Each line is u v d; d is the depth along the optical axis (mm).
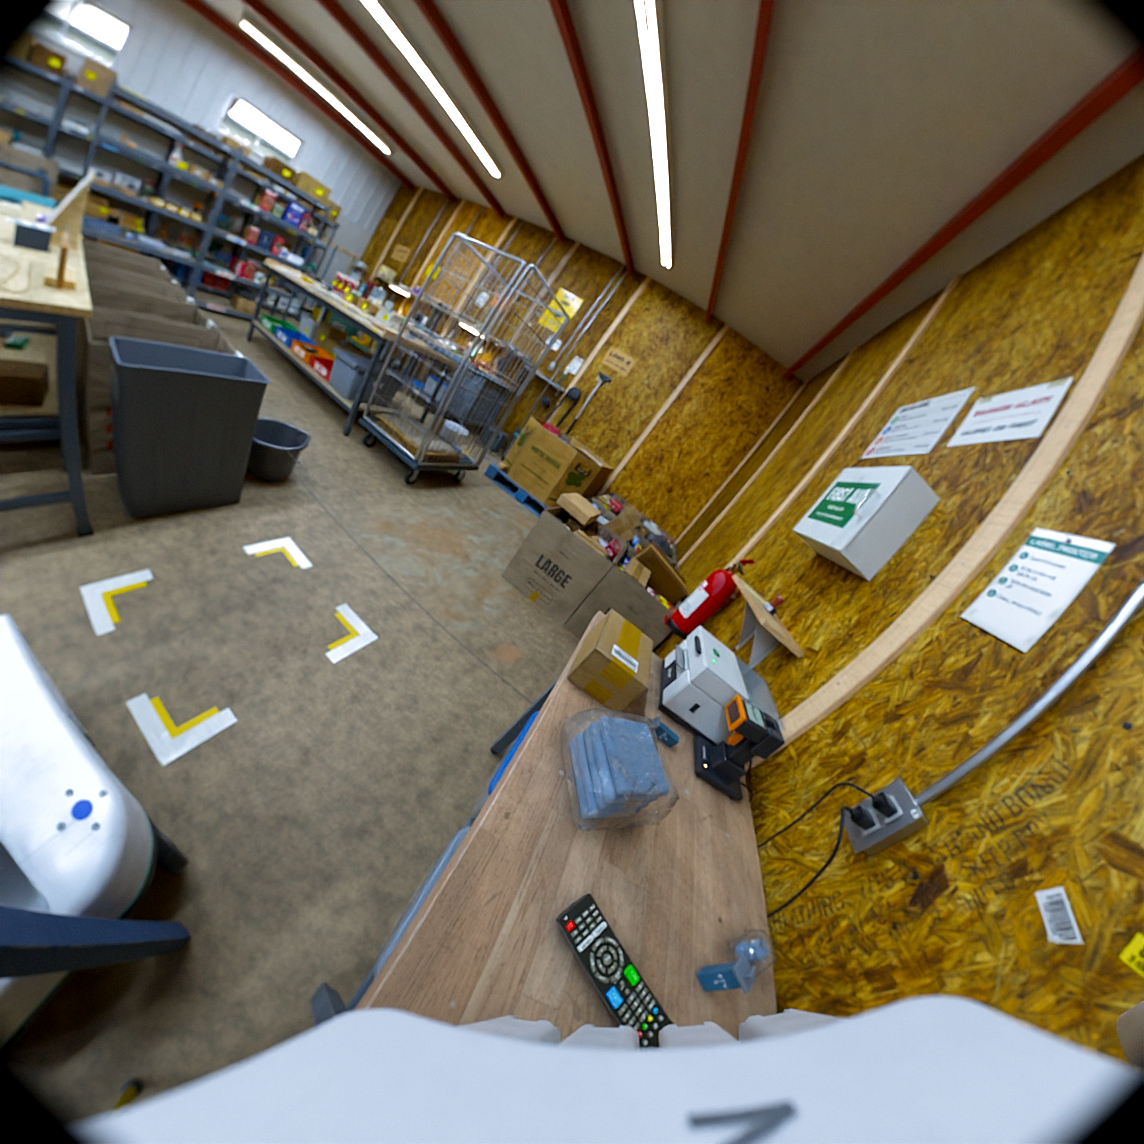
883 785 363
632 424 3949
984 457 501
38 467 438
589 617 1923
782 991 234
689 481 3940
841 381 1948
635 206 2202
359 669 975
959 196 605
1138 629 133
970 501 499
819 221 1289
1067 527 268
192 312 1042
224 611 765
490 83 1292
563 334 3857
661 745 546
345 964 365
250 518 1074
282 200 2604
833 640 701
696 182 1579
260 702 677
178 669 562
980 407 564
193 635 647
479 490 2904
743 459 3680
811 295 1940
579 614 1937
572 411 4112
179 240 1899
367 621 1144
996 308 600
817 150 882
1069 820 123
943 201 678
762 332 2933
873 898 253
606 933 226
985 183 479
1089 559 219
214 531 909
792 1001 214
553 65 1023
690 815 438
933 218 782
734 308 2876
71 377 322
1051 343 365
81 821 141
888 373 1216
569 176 2182
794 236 1530
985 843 188
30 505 333
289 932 354
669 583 2029
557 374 4028
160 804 354
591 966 192
